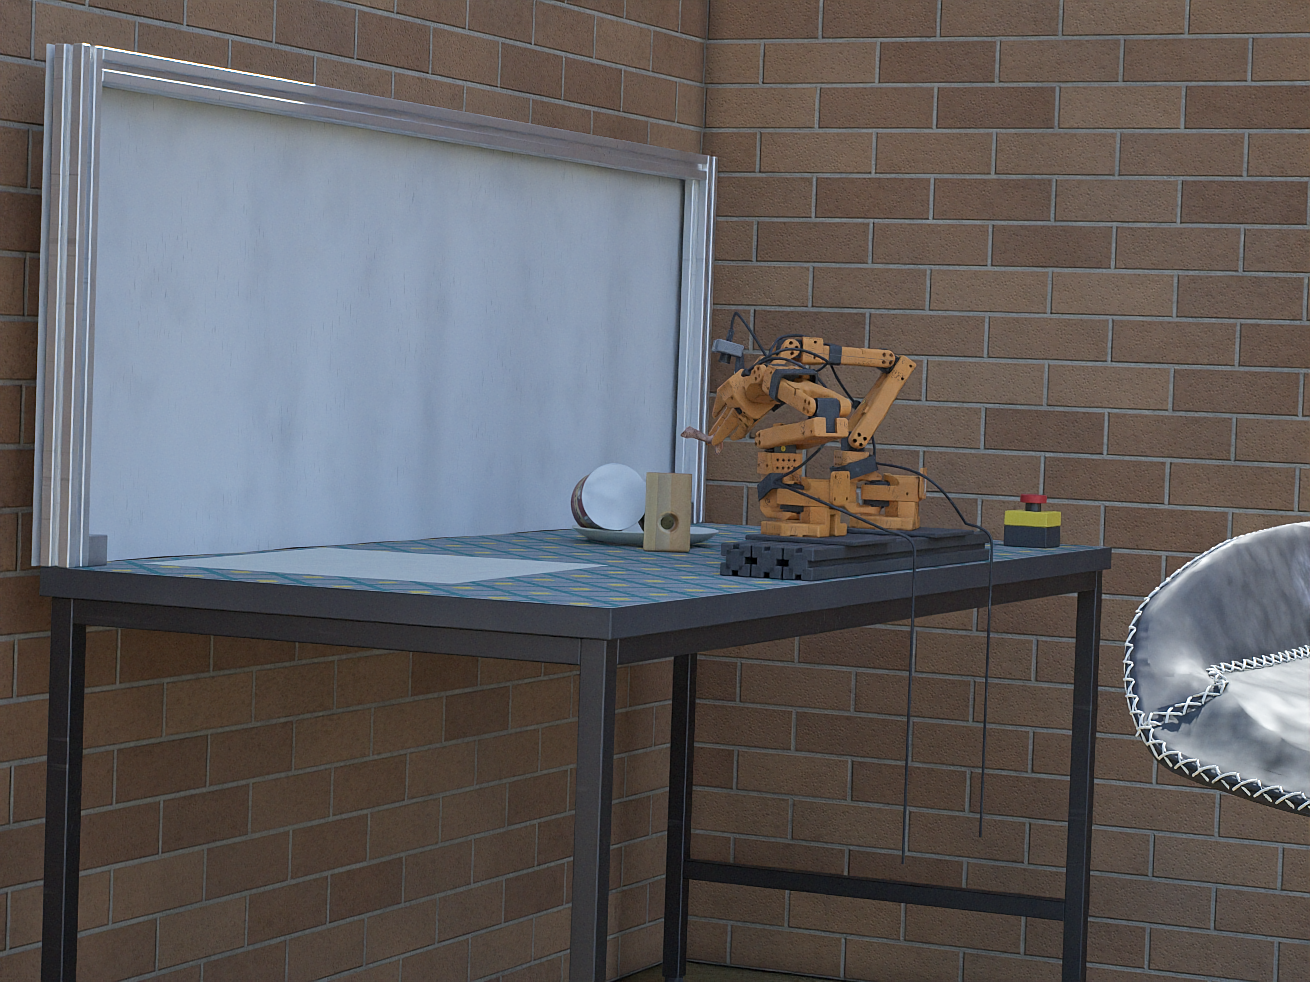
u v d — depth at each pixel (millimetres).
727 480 5449
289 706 4334
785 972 5422
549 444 4838
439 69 4620
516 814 4955
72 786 3680
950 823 5290
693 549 4473
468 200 4557
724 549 3933
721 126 5440
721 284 5446
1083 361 5176
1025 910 4972
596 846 3381
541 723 5017
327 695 4423
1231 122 5064
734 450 5442
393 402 4398
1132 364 5141
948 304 5272
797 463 4104
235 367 4023
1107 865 5176
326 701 4421
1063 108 5181
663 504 4377
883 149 5315
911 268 5299
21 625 3780
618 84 5151
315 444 4223
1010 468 5233
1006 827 5249
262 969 4305
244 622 3563
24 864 3808
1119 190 5144
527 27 4859
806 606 3839
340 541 4283
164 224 3883
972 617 5266
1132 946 5161
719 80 5440
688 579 3845
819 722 5386
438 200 4480
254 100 3954
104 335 3770
